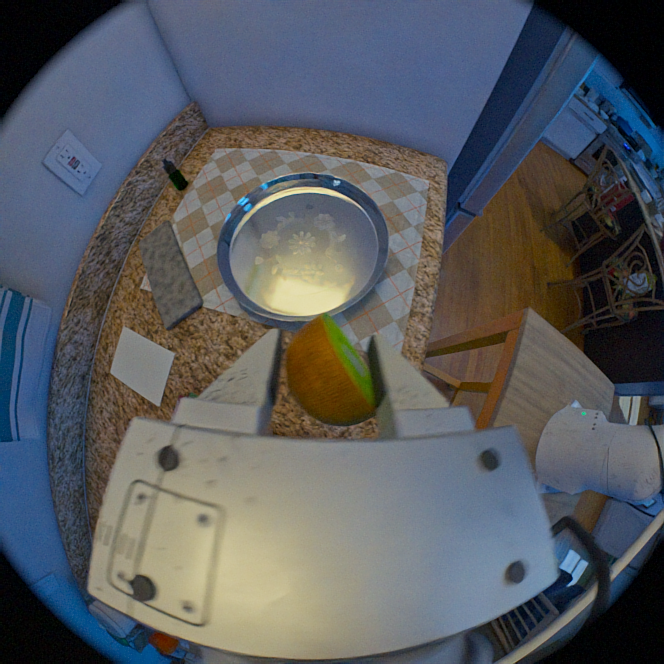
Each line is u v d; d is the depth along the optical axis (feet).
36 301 0.606
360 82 0.987
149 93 0.812
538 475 0.937
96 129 0.640
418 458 0.165
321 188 1.342
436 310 4.298
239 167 1.395
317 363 0.309
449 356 4.161
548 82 0.482
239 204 1.245
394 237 1.287
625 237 2.641
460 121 1.040
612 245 3.146
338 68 0.907
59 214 0.694
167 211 1.357
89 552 0.855
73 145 0.553
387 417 0.281
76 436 1.031
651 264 1.907
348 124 1.364
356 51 0.761
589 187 2.745
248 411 0.234
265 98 1.209
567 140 4.447
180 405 0.227
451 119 1.055
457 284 4.378
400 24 0.514
